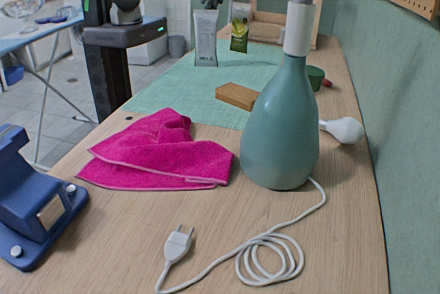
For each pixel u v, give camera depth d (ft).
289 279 1.098
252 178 1.541
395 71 1.542
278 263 1.162
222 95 2.278
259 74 2.827
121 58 4.021
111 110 4.186
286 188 1.492
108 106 4.142
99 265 1.126
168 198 1.462
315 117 1.338
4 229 1.173
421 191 1.001
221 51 3.416
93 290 1.030
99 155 1.703
